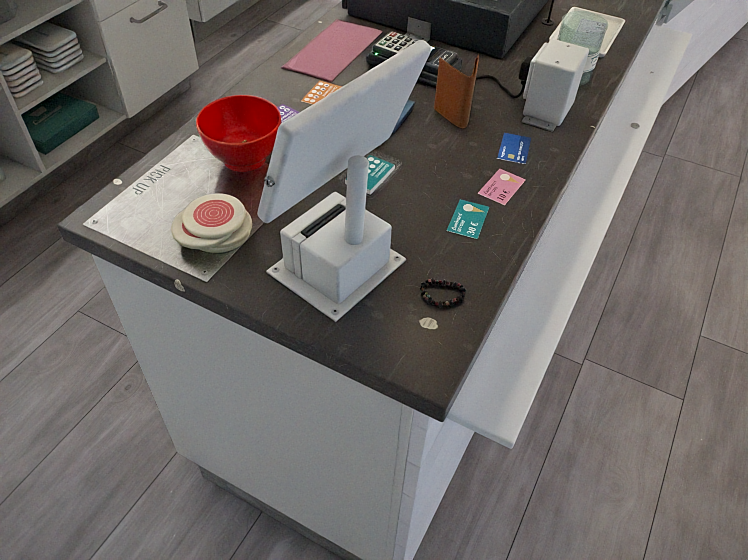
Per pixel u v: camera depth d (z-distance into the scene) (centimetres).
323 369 99.4
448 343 94.6
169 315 114.1
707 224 247.6
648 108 171.1
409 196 116.0
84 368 198.4
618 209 252.1
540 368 115.8
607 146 159.7
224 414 133.4
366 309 98.5
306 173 81.0
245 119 122.4
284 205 83.7
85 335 206.6
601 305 219.7
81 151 258.3
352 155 89.7
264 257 105.2
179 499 172.0
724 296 223.6
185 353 122.0
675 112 296.9
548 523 170.0
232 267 103.6
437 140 127.2
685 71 288.4
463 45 150.0
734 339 211.4
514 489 175.9
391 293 100.8
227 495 173.0
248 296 99.7
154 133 277.7
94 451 180.5
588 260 133.8
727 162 273.2
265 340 102.5
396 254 105.5
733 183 264.1
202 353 118.1
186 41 277.8
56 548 163.1
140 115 279.8
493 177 119.9
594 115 134.0
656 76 181.6
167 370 132.6
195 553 162.9
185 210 106.5
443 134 128.5
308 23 344.6
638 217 249.3
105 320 210.8
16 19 215.1
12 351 202.0
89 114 257.4
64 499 171.4
